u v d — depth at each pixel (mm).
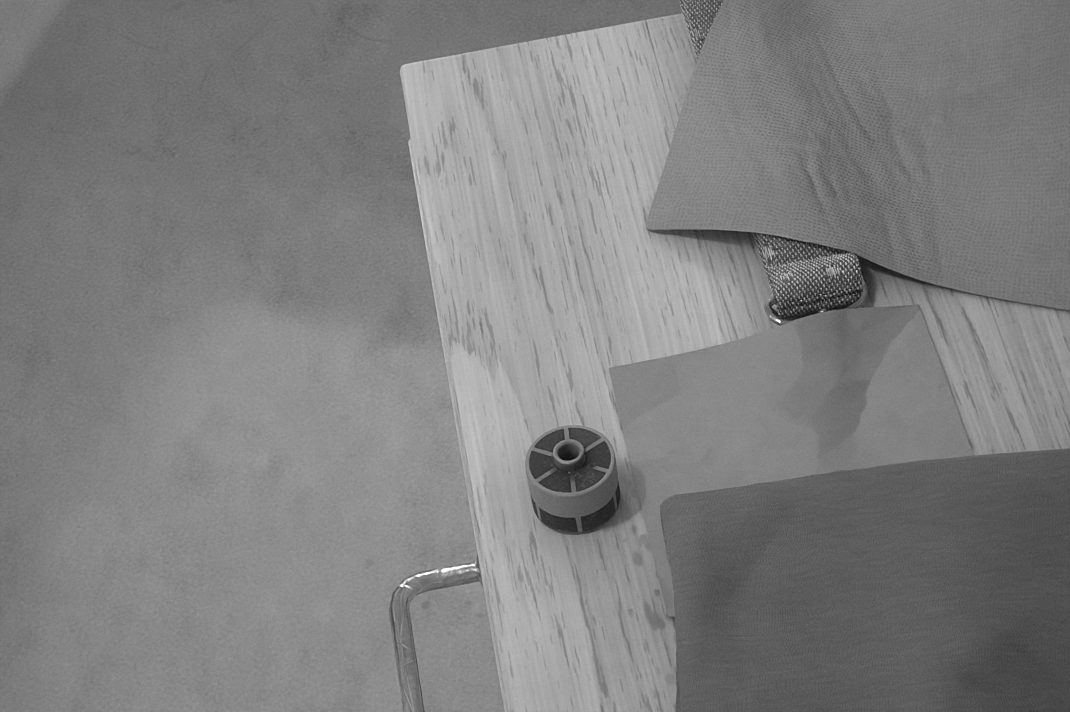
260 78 2204
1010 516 888
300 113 2172
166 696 1815
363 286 2041
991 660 848
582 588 907
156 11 2274
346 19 2240
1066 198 977
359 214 2090
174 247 2089
